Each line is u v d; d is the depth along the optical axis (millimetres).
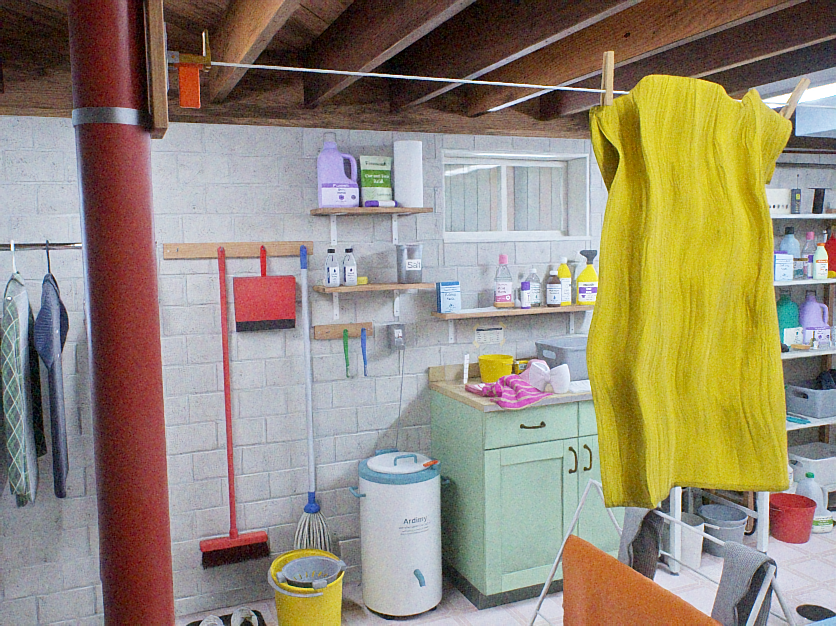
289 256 3113
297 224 3114
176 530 3020
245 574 3145
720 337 1146
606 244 1062
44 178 2741
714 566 3424
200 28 2896
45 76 2909
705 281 1111
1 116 2673
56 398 2325
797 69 2833
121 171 771
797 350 3968
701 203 1115
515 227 7791
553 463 3072
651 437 1060
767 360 1122
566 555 1802
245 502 3126
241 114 3205
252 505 3134
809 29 2319
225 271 3017
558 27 2165
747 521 3822
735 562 1392
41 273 2761
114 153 766
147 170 796
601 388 1078
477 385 3198
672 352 1126
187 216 2944
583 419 3103
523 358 3567
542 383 3108
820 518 3758
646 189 1050
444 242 3373
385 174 3148
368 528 2990
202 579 3077
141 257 790
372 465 3020
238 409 3084
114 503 798
